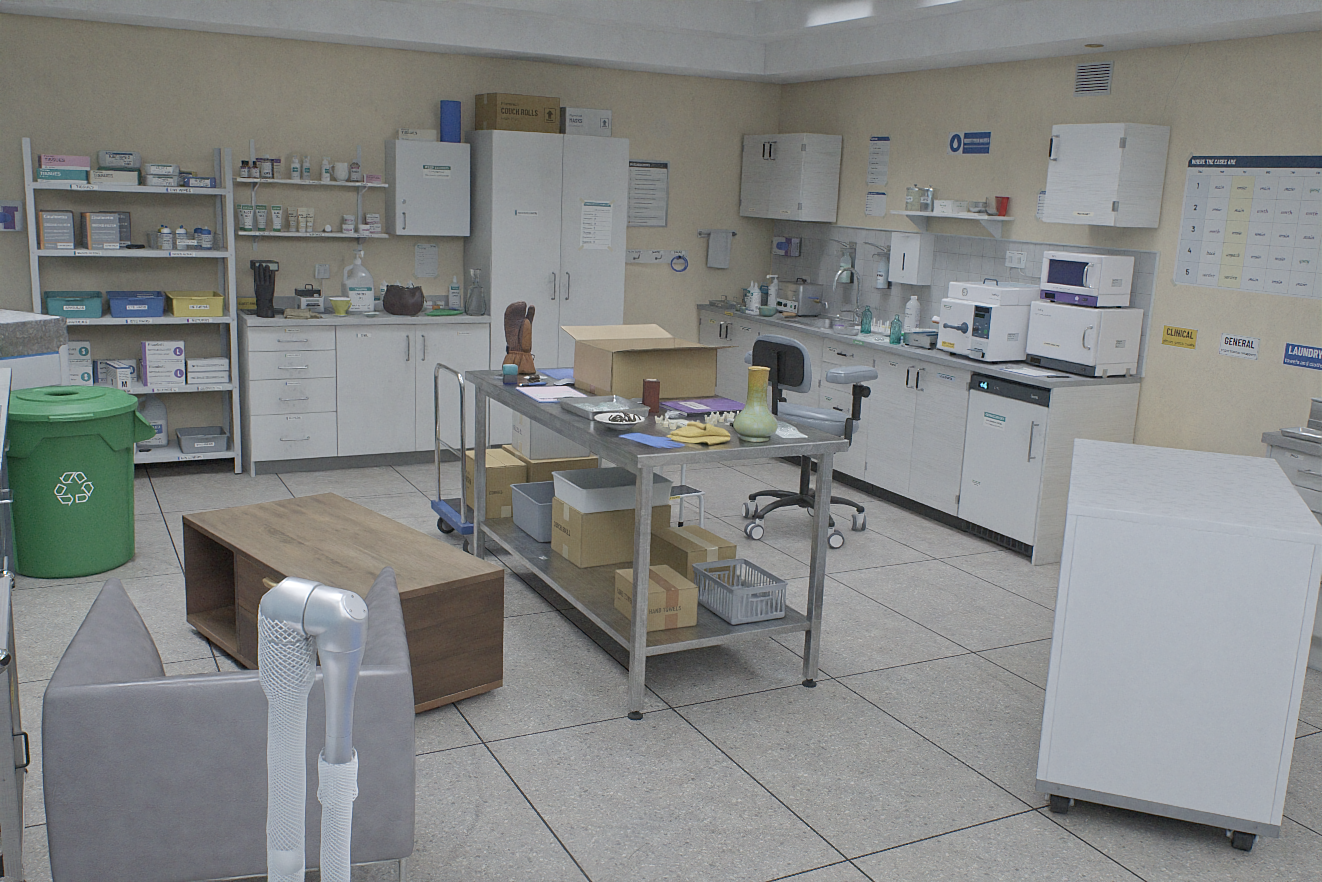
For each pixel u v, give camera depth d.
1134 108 5.769
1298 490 4.525
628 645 3.919
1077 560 3.183
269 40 6.858
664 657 4.421
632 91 7.951
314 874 2.963
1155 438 5.772
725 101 8.285
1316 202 4.975
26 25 6.298
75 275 6.643
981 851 3.198
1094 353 5.652
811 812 3.361
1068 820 3.378
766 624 4.130
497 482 5.500
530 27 7.038
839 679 4.289
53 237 6.153
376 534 4.255
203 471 6.827
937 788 3.529
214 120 6.810
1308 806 3.516
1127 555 3.137
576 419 4.178
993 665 4.479
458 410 7.213
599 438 3.907
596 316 7.554
